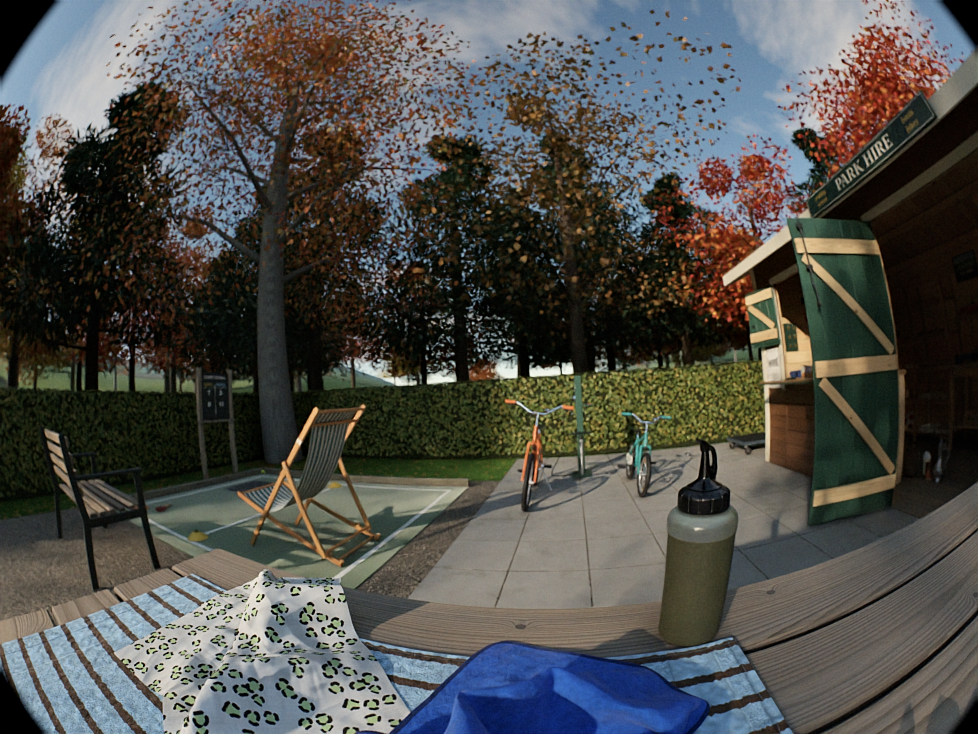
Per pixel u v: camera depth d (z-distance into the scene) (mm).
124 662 119
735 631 234
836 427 1569
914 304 2192
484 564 1986
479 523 2737
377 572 1860
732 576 1390
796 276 3349
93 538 1300
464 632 310
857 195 1482
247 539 2097
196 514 2414
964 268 1343
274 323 5567
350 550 2051
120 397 2939
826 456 1587
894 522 1145
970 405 1424
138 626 179
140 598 228
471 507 3180
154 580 285
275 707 152
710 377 5061
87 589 764
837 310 1577
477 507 3173
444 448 5801
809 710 103
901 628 111
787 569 1264
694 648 227
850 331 1538
